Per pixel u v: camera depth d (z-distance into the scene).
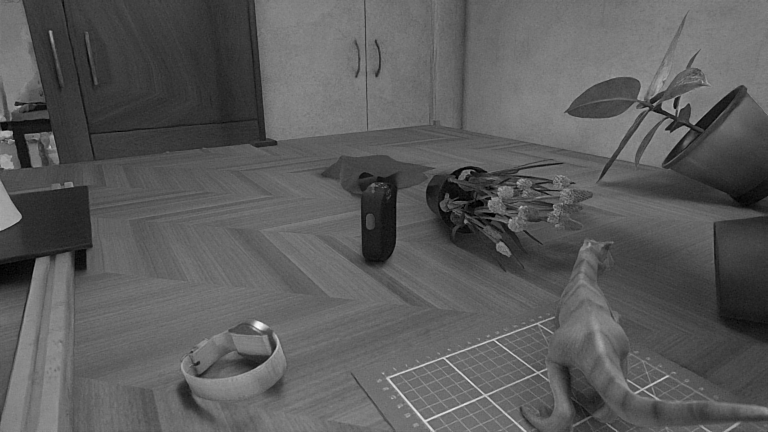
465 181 0.570
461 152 1.146
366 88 2.116
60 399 0.288
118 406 0.324
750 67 1.335
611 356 0.246
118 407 0.323
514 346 0.382
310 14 1.893
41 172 1.005
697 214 0.694
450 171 0.644
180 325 0.422
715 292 0.468
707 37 1.414
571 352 0.268
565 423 0.271
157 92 1.641
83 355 0.380
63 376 0.311
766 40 1.293
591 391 0.329
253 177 0.935
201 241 0.615
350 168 0.943
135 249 0.591
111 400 0.330
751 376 0.346
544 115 1.989
